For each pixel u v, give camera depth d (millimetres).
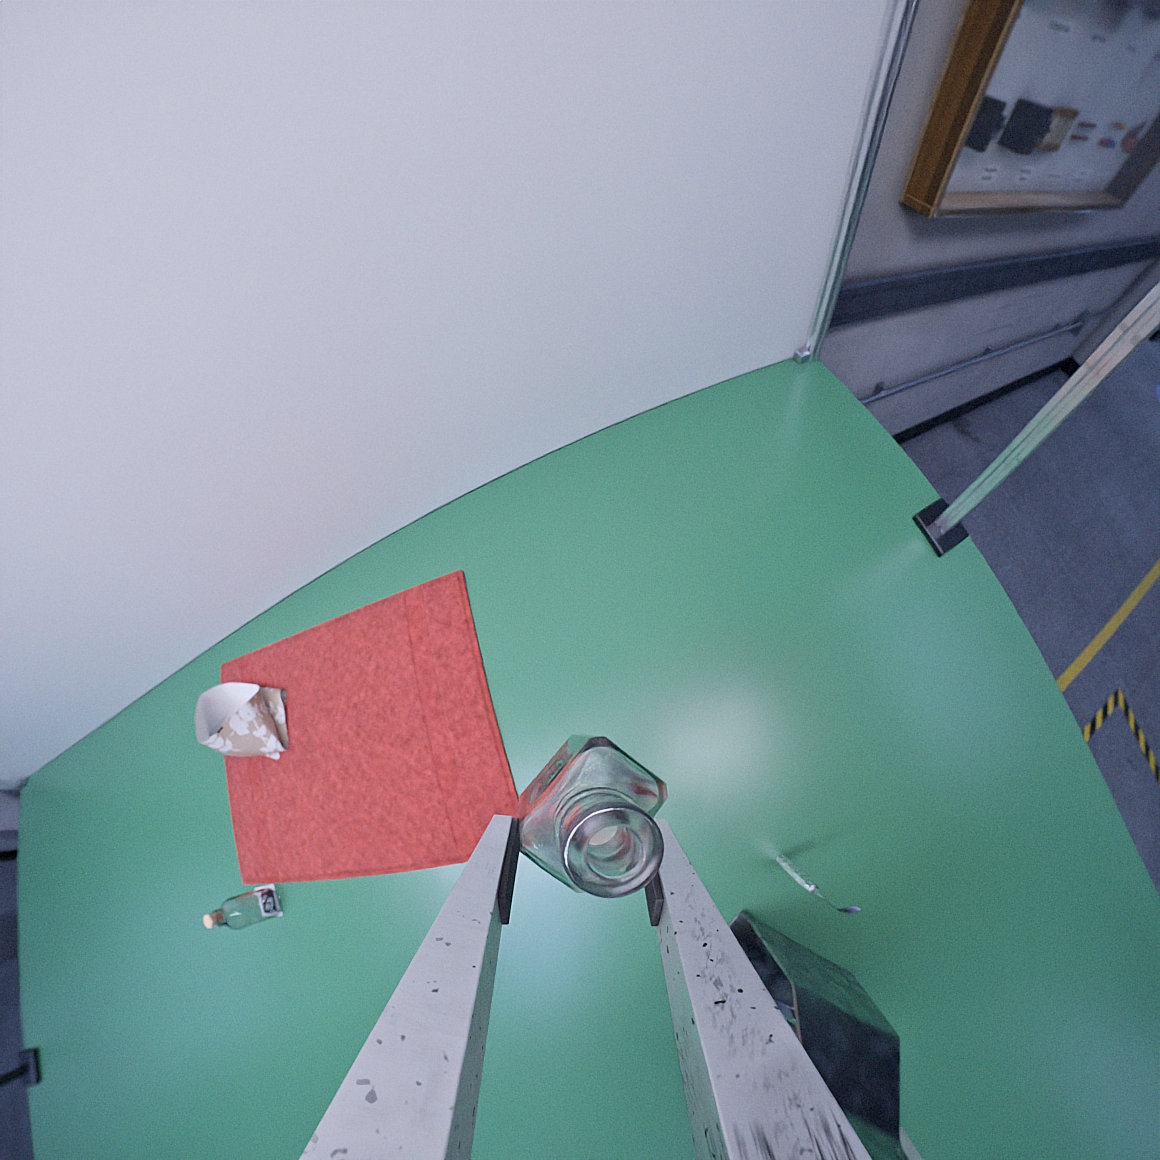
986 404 1548
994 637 391
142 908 362
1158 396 1461
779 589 448
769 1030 50
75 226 116
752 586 453
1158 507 1228
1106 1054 186
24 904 362
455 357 366
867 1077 145
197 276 183
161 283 171
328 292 252
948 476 1435
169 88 98
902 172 449
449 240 265
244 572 441
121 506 271
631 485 515
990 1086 205
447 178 220
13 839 805
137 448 245
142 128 104
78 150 94
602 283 360
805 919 322
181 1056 277
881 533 456
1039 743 337
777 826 363
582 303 373
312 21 106
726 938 74
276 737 424
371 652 472
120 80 84
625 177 268
